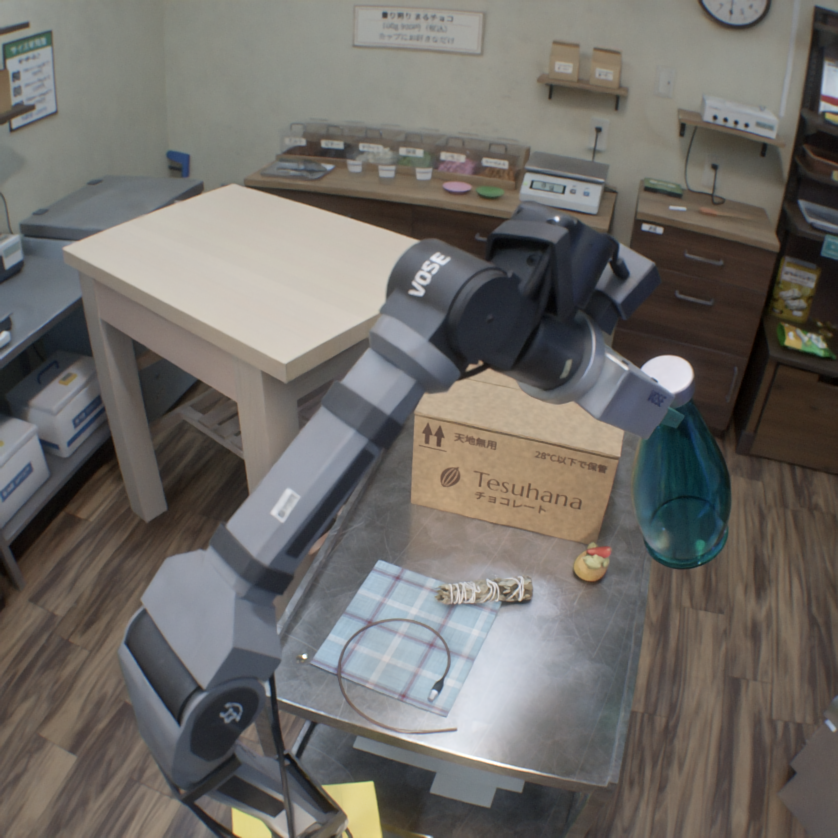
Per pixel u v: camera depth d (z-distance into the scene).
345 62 2.631
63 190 2.472
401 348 0.390
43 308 1.889
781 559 2.175
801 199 2.362
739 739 1.642
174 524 2.214
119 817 1.405
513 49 2.421
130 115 2.724
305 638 0.951
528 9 2.311
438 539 1.114
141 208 2.255
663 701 1.755
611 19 2.241
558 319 0.442
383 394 0.394
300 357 1.333
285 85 2.755
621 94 2.276
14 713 1.586
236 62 2.745
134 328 1.654
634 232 2.301
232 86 2.816
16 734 1.536
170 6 2.650
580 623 0.988
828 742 1.318
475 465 1.093
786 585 2.082
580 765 0.804
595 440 1.031
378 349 0.401
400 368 0.397
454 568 1.068
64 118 2.342
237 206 1.963
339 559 1.072
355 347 1.587
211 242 1.750
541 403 1.099
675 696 1.766
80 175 2.543
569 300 0.442
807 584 2.082
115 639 1.834
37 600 1.907
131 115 2.731
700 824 1.449
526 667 0.927
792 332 2.341
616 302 0.487
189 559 0.403
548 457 1.044
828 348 2.378
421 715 0.862
